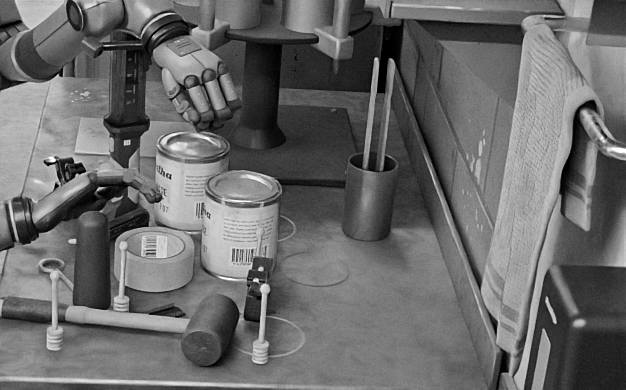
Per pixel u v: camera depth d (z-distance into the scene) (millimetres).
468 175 2050
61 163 2100
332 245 2097
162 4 1830
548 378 1223
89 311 1810
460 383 1782
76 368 1738
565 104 1245
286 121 2483
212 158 2044
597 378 1191
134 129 1986
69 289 1912
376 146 2451
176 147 2078
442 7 1556
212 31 2119
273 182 1984
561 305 1201
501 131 1857
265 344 1773
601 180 1405
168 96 1769
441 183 2247
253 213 1926
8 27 2099
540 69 1335
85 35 1834
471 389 1771
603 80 1412
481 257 1942
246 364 1779
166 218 2088
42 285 1916
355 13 2285
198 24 2121
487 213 1925
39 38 1928
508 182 1445
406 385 1767
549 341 1225
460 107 2124
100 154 2317
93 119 2442
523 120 1394
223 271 1967
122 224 2042
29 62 1981
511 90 1647
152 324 1794
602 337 1173
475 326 1859
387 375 1784
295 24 2177
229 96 1780
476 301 1859
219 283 1963
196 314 1781
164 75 1786
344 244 2103
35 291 1900
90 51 1821
